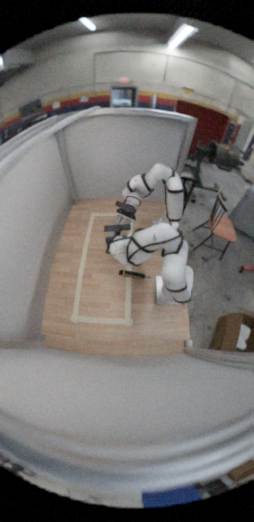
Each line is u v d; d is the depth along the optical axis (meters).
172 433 0.093
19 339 0.477
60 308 0.778
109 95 2.941
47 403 0.134
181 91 2.710
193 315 1.583
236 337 1.085
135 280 0.903
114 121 0.641
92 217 1.119
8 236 0.464
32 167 0.533
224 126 2.327
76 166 0.916
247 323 1.350
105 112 0.558
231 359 0.347
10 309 0.467
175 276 0.432
